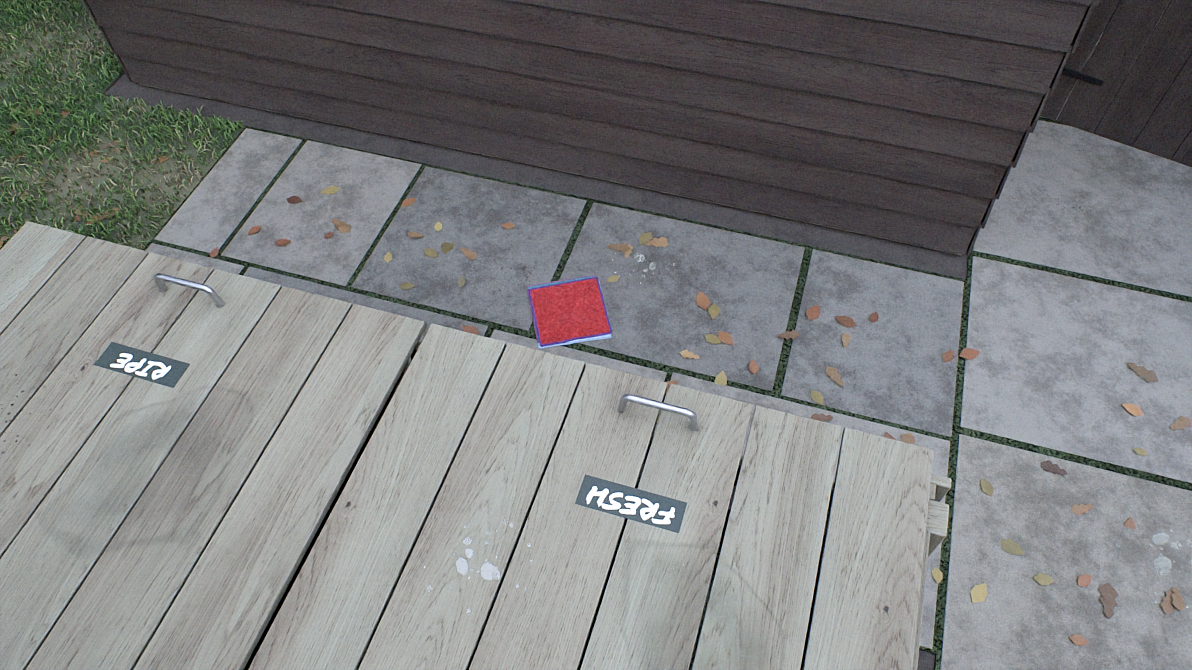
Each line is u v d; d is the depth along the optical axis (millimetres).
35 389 1347
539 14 2339
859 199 2526
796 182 2549
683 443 1275
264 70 2865
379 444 1280
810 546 1177
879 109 2257
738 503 1216
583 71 2454
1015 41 1979
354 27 2584
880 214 2555
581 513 1211
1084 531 2068
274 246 2657
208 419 1310
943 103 2176
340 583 1155
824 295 2512
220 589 1152
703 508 1212
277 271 2600
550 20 2344
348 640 1109
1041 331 2425
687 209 2739
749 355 2390
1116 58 2667
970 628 1936
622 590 1144
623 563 1166
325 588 1151
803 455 1260
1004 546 2048
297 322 1419
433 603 1137
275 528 1203
